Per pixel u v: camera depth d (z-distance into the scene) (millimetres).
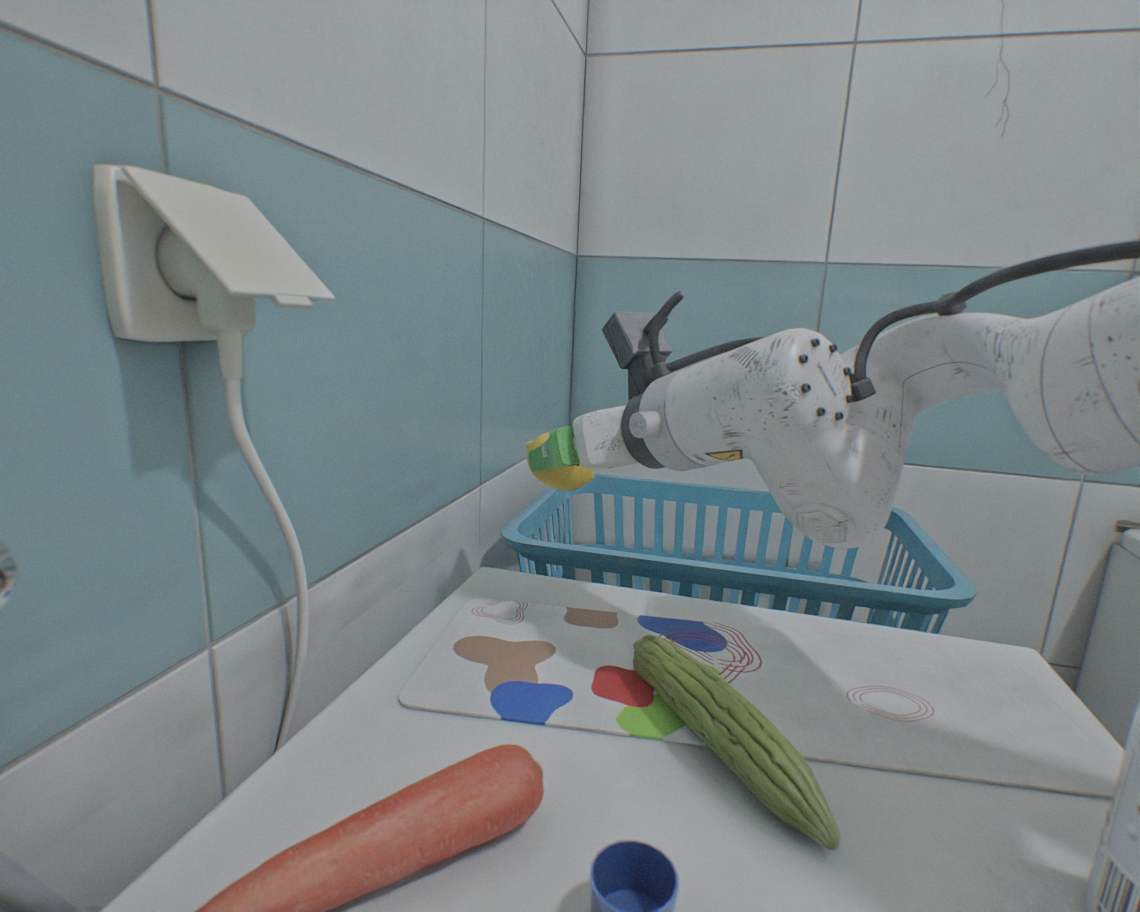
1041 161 874
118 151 292
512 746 329
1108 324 277
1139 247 246
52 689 289
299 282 329
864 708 439
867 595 646
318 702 487
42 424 273
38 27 255
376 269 501
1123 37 824
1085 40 834
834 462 391
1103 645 947
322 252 437
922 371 426
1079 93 847
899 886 303
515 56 723
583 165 1023
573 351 1093
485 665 469
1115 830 274
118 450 308
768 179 962
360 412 501
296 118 399
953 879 308
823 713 431
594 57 985
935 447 984
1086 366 281
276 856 267
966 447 974
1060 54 844
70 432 285
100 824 320
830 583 651
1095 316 284
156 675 343
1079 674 1001
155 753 347
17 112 251
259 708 424
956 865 316
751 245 987
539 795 318
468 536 736
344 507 493
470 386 698
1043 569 984
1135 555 889
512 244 774
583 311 1074
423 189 558
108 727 318
